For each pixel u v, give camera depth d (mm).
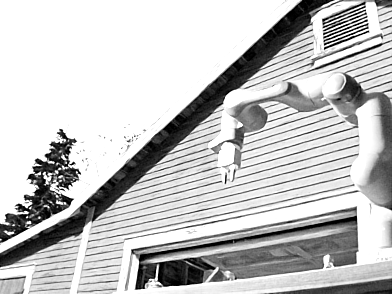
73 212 5778
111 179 5831
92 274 5365
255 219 4233
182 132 5538
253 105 1677
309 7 5145
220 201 4649
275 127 4648
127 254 5108
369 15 4483
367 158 1221
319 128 4280
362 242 3479
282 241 4126
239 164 1732
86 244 5685
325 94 1460
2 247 6643
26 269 6273
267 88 1644
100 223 5722
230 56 5210
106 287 5109
